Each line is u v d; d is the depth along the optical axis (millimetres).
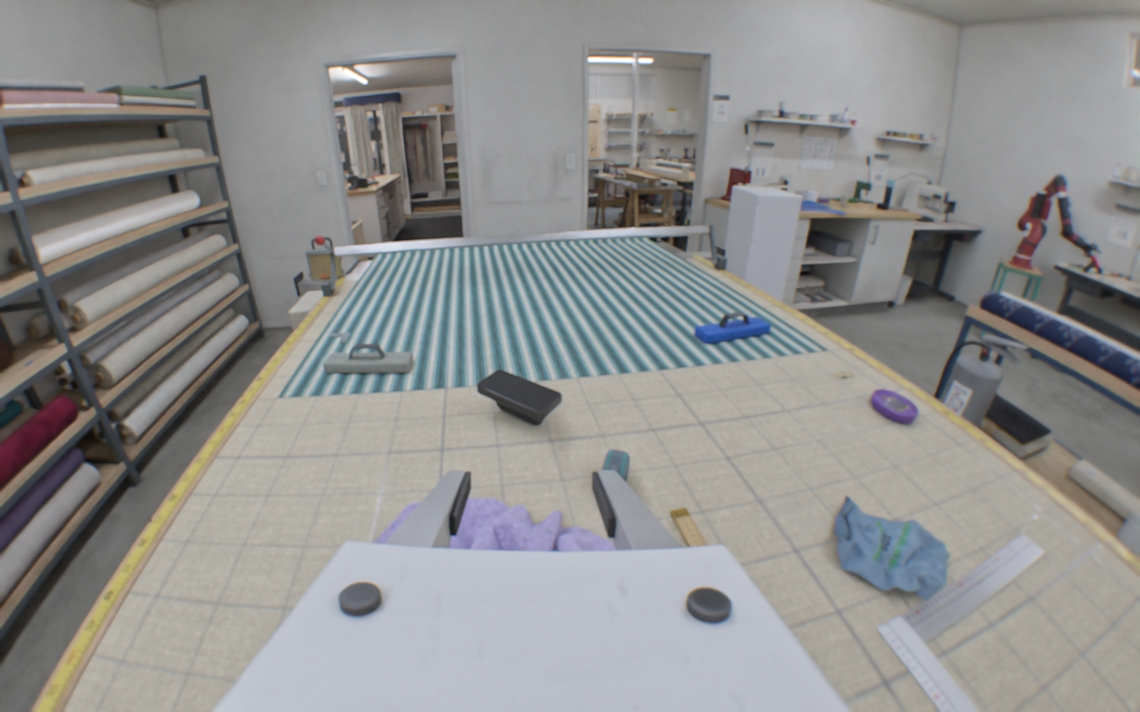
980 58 2556
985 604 339
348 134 7589
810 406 773
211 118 2611
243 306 3411
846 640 364
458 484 130
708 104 2971
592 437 753
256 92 2752
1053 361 1076
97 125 1925
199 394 2542
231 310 3049
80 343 1527
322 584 57
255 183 3016
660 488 628
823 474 606
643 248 1917
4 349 1257
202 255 2555
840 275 3128
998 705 234
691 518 560
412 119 7568
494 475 681
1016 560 370
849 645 358
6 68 1360
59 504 1322
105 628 402
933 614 354
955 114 2960
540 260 1807
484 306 1358
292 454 741
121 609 431
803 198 3010
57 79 1686
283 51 2657
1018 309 1255
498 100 2904
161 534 557
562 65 2827
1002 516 441
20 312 1542
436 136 7723
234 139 2870
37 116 1267
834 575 444
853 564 439
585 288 1463
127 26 2165
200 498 633
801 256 2842
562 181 3168
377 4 2586
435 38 2707
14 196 1195
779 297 2421
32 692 812
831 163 3191
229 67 2660
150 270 2073
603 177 5865
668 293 1381
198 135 2830
